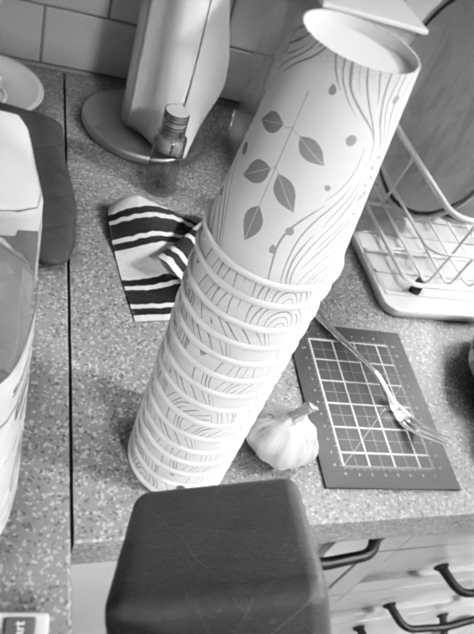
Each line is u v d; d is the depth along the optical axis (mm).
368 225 787
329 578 733
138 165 723
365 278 715
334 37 263
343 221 288
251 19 817
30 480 432
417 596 922
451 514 528
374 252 750
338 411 561
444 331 695
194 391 372
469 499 544
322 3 564
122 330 548
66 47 795
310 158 261
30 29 770
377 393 592
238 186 289
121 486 450
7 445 308
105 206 655
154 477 441
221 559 92
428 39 767
